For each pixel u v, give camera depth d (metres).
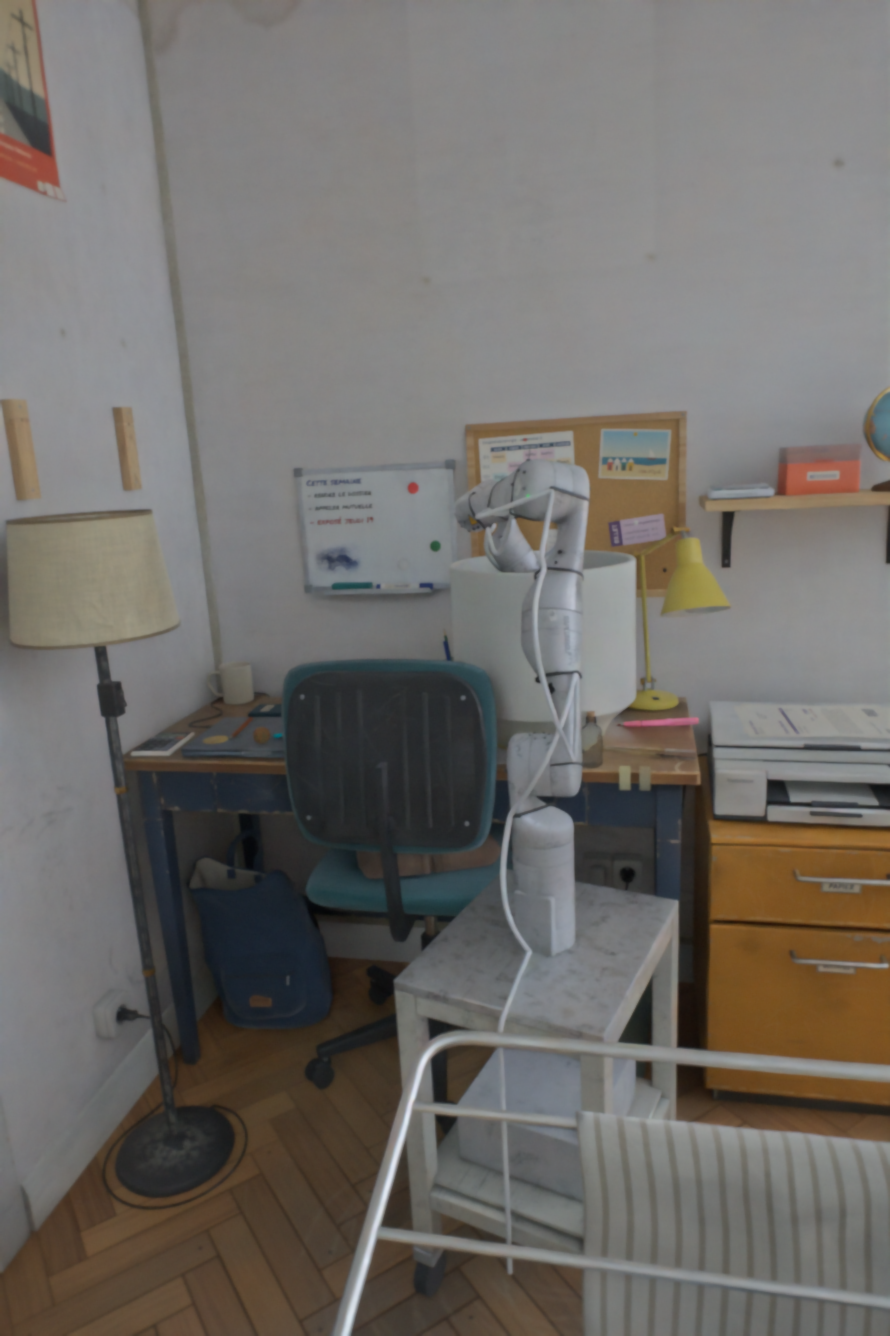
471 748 1.541
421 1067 0.485
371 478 2.066
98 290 1.784
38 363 1.606
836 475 1.747
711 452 1.904
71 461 1.700
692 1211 0.428
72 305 1.702
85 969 1.740
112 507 1.833
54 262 1.649
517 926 1.339
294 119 1.920
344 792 1.604
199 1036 2.094
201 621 2.205
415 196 1.906
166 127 1.981
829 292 1.783
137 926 1.611
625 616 1.625
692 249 1.817
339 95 1.889
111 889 1.827
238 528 2.177
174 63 1.944
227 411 2.111
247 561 2.193
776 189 1.759
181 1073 1.968
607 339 1.894
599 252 1.856
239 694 2.156
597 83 1.781
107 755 1.815
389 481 2.059
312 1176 1.663
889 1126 1.702
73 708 1.706
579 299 1.886
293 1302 1.411
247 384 2.085
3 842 1.517
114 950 1.837
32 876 1.589
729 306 1.828
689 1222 0.430
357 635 2.179
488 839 1.758
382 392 2.023
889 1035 1.636
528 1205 1.307
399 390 2.013
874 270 1.757
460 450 2.017
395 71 1.854
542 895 1.308
